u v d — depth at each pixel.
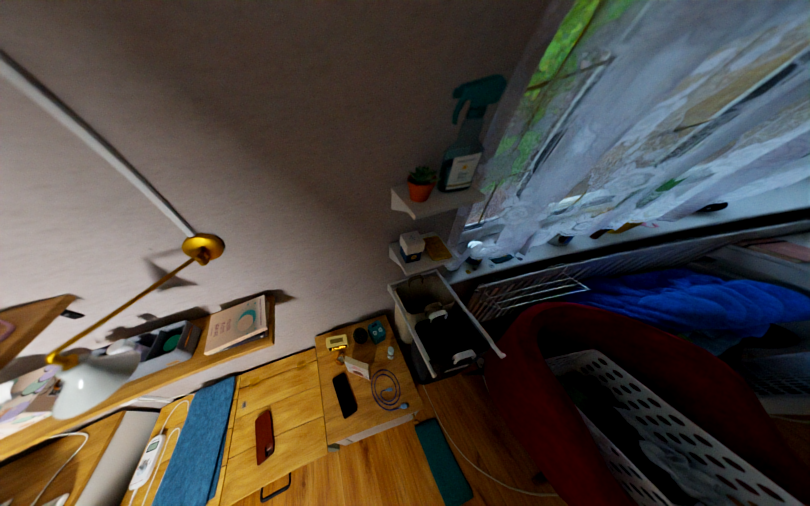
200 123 0.414
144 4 0.323
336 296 0.980
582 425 0.790
